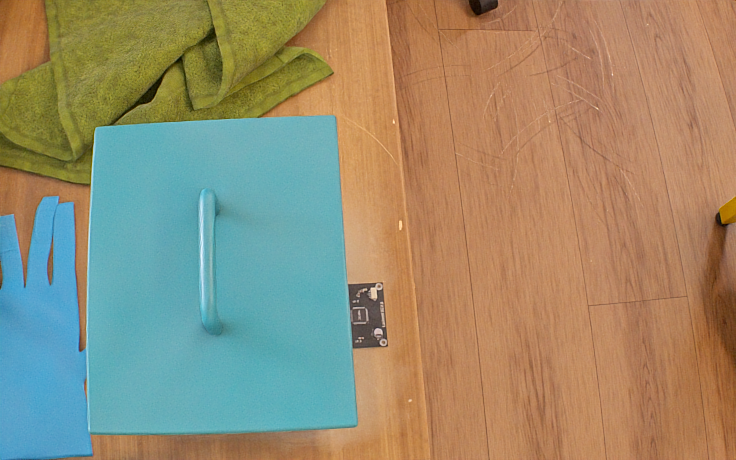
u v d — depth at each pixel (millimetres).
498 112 1502
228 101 618
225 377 349
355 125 627
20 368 531
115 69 585
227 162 384
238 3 604
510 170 1462
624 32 1609
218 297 361
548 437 1298
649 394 1341
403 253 595
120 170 377
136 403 340
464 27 1562
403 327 576
